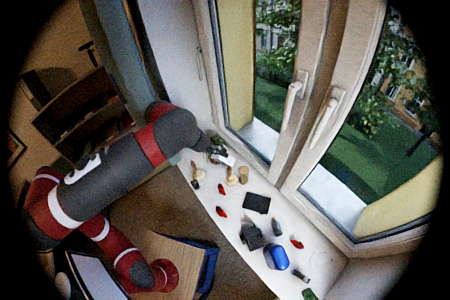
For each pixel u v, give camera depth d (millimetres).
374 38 111
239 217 654
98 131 1259
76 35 591
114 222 1382
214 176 824
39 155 774
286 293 382
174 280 533
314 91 295
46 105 542
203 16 416
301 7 179
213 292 901
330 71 232
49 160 901
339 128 288
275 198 695
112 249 350
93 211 160
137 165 200
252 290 886
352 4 102
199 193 761
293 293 375
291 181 543
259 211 649
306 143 382
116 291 219
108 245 354
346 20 130
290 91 280
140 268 341
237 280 968
